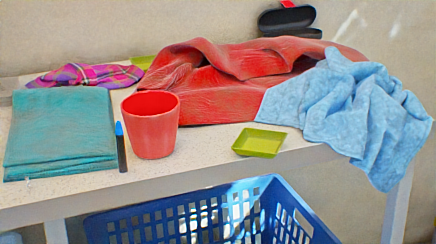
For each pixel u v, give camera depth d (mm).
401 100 1218
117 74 1444
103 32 1491
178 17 1538
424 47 1845
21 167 1067
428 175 2099
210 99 1261
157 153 1104
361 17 1722
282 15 1625
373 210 2085
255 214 1771
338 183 1975
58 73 1398
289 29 1642
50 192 1027
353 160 1156
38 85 1403
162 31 1541
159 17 1522
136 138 1088
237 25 1603
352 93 1265
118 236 1631
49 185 1045
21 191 1031
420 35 1820
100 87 1308
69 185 1044
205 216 1852
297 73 1414
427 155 2054
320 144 1150
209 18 1568
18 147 1116
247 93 1287
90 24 1471
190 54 1392
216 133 1195
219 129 1209
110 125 1201
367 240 2142
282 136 1148
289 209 1682
